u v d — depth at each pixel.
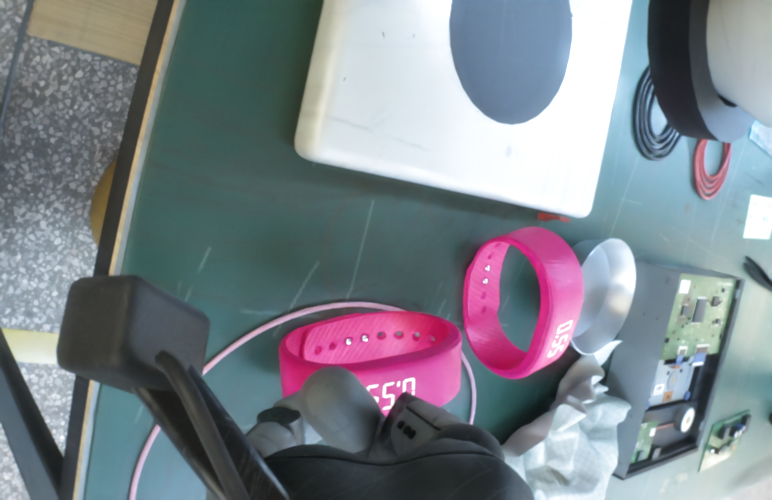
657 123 0.498
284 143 0.304
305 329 0.329
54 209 0.942
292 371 0.292
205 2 0.267
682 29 0.231
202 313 0.132
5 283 0.915
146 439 0.290
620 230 0.492
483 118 0.347
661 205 0.525
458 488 0.132
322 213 0.325
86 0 0.744
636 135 0.478
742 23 0.220
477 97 0.341
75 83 0.923
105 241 0.279
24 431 0.434
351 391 0.208
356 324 0.343
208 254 0.292
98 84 0.945
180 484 0.305
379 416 0.216
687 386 0.576
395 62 0.305
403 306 0.370
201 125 0.278
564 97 0.385
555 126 0.385
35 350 0.960
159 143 0.268
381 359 0.292
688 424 0.567
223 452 0.109
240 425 0.320
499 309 0.421
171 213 0.278
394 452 0.205
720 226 0.608
